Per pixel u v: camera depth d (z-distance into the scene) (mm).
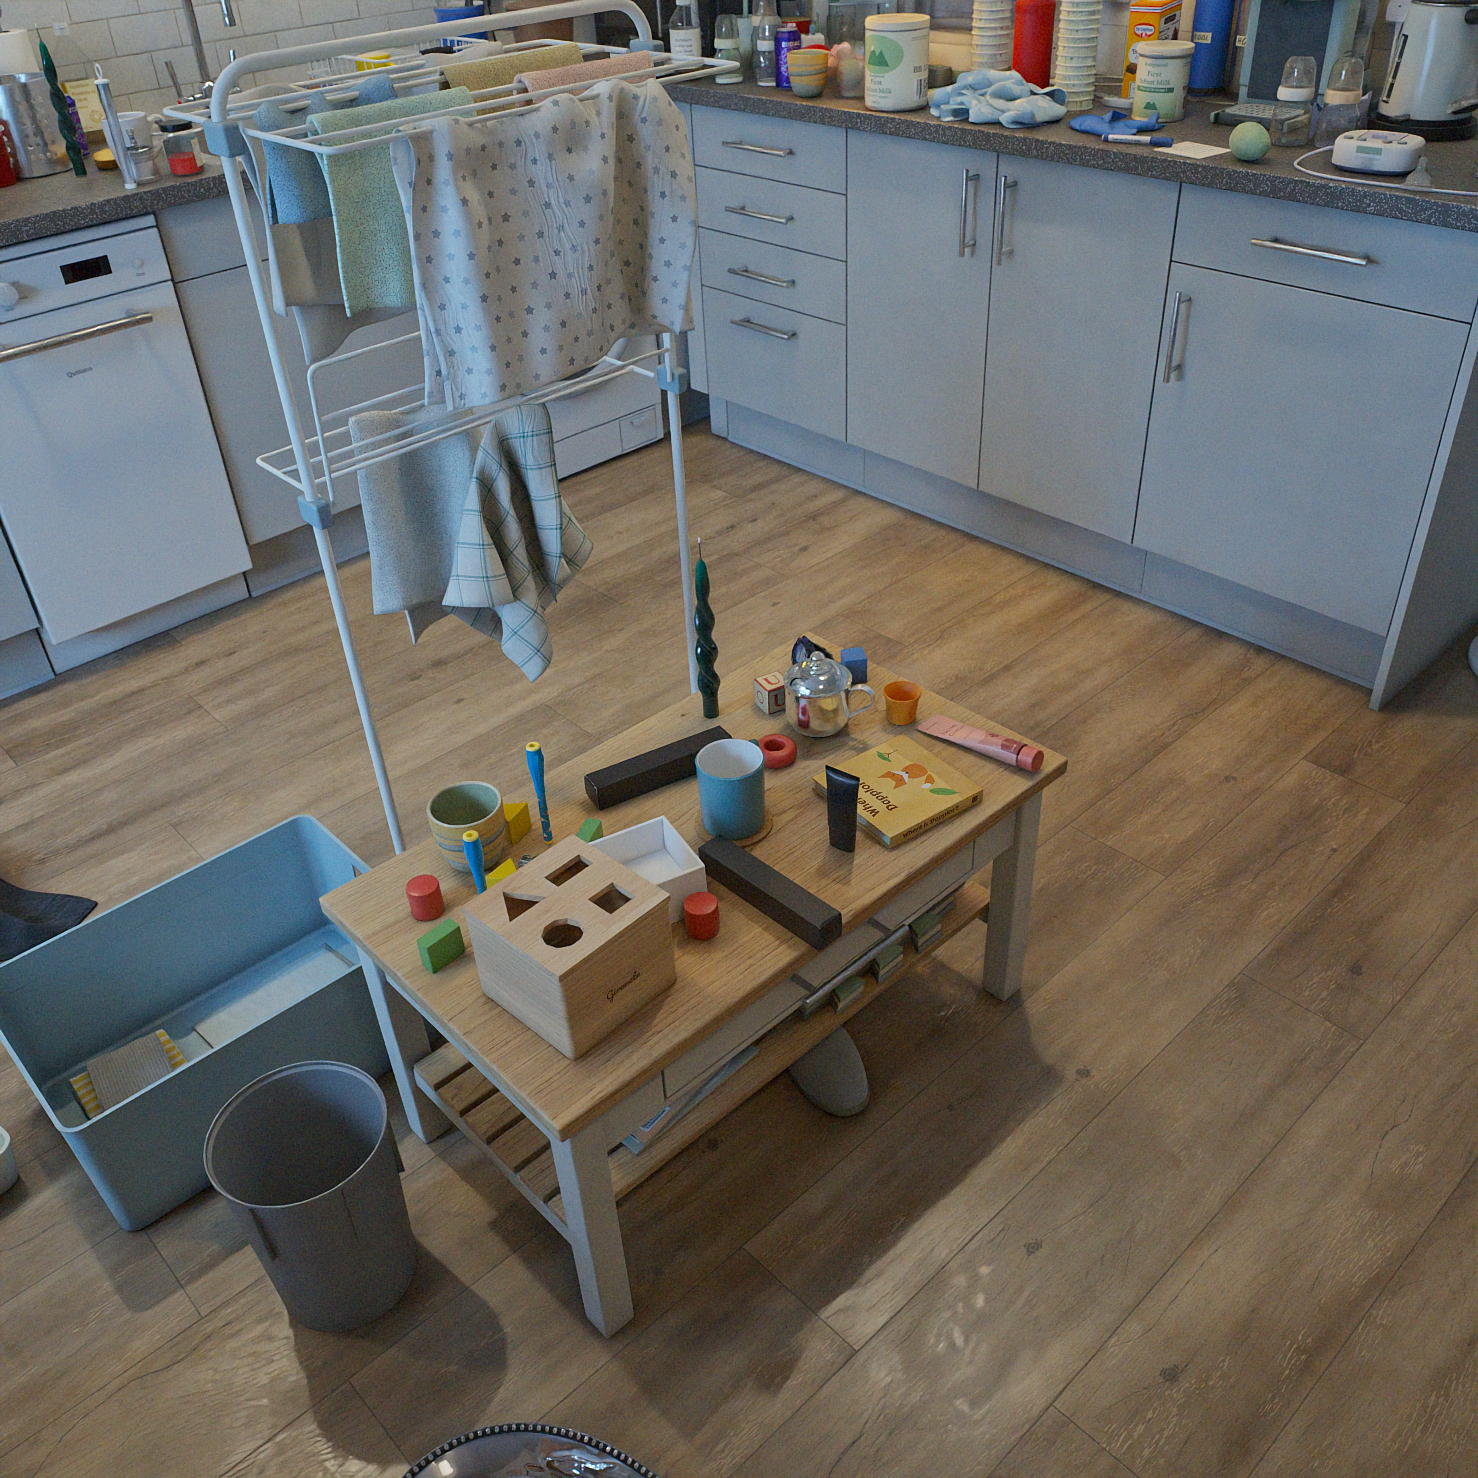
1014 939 1864
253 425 2803
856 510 3254
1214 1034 1861
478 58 1725
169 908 1910
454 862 1551
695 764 1567
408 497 1940
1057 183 2491
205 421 2714
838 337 3082
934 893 1663
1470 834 2179
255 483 2859
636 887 1356
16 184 2539
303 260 1679
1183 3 2733
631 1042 1349
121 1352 1543
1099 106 2648
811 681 1711
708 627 1734
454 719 2591
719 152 3105
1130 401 2580
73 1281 1622
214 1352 1539
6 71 2611
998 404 2822
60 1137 1803
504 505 1861
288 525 2954
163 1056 1830
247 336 2717
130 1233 1675
